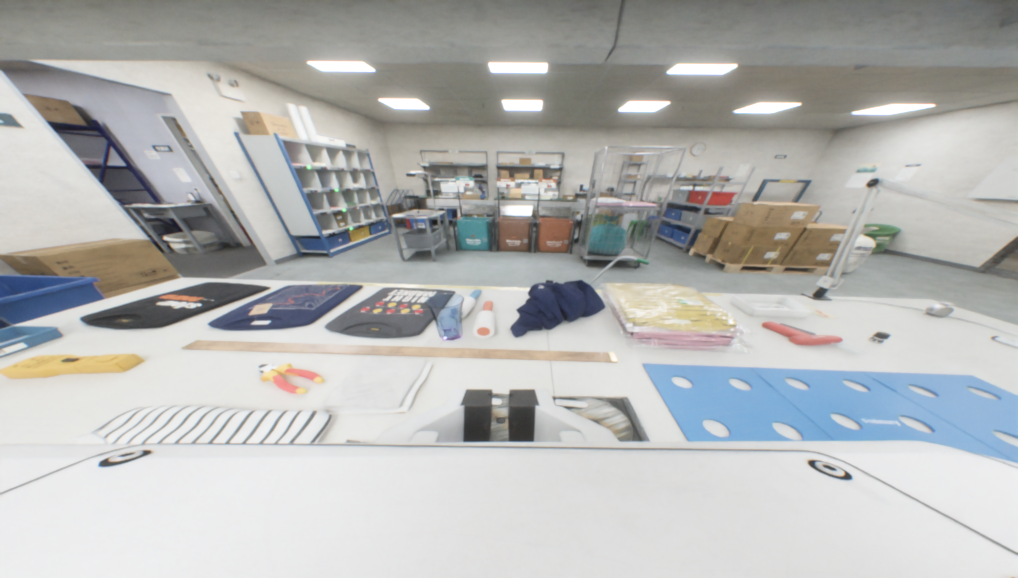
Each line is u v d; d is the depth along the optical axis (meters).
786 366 0.609
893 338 0.729
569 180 6.305
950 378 0.571
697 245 4.112
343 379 0.547
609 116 4.754
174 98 2.410
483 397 0.091
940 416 0.476
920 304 0.940
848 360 0.634
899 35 0.221
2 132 1.638
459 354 0.622
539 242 4.188
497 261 3.789
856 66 0.310
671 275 3.354
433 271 3.341
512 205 4.986
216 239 4.100
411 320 0.747
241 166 2.997
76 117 3.167
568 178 6.279
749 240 3.249
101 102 3.192
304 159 3.374
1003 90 3.133
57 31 0.240
